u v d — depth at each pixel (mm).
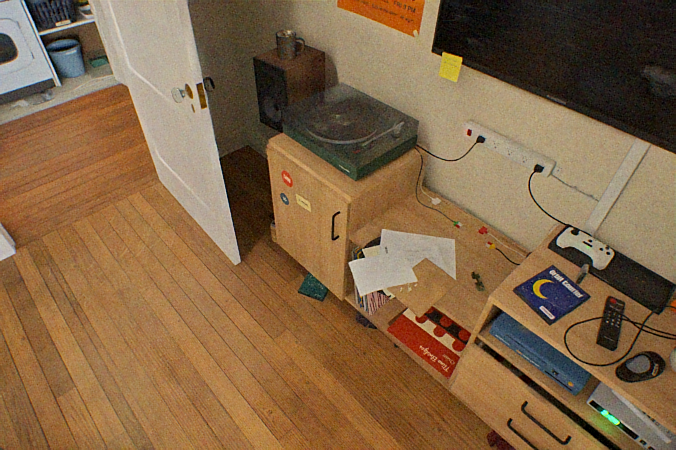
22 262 2179
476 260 1546
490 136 1472
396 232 1636
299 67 1714
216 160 1717
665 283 1204
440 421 1643
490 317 1322
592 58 1066
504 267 1524
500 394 1329
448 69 1399
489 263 1537
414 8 1485
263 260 2211
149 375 1760
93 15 3222
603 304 1174
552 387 1209
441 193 1832
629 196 1246
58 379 1738
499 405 1362
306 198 1696
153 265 2178
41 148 2899
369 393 1721
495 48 1248
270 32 2186
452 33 1329
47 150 2883
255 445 1574
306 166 1604
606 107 1097
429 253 1562
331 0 1762
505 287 1213
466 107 1528
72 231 2341
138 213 2449
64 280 2101
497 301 1182
